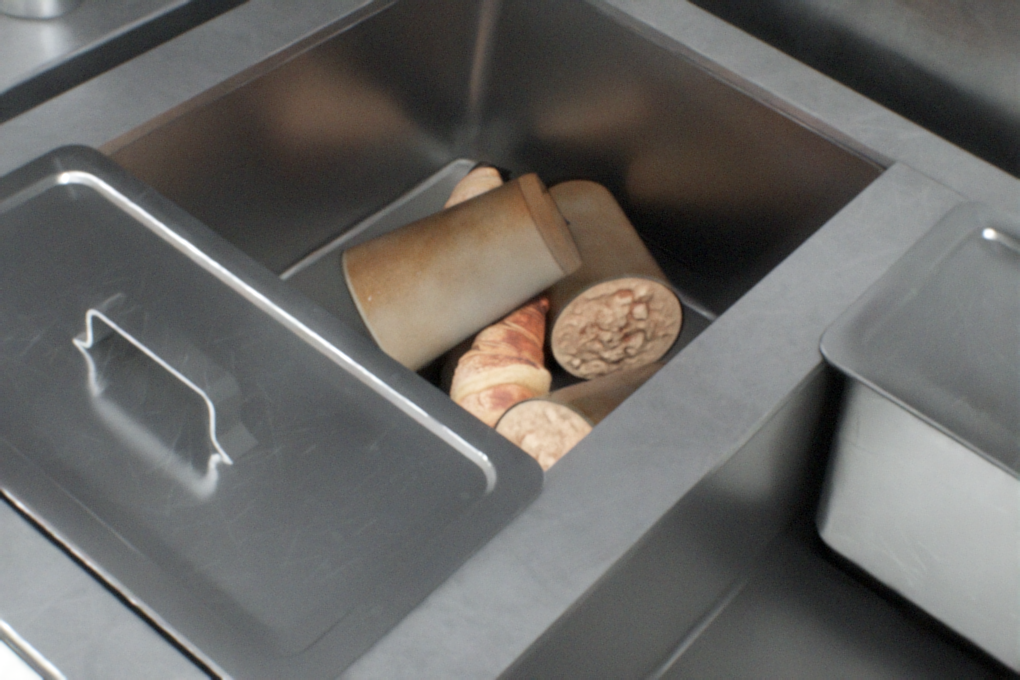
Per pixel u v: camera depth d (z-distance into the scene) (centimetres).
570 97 105.6
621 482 71.5
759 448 78.4
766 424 76.8
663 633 83.9
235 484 68.7
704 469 72.7
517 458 71.0
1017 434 76.9
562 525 69.3
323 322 75.5
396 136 106.8
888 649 89.6
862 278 83.5
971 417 77.2
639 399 75.3
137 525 66.5
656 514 70.4
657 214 105.9
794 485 90.4
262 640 63.3
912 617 91.4
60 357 72.6
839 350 78.6
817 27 98.6
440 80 107.4
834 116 93.5
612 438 73.3
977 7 90.9
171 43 90.3
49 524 65.3
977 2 90.8
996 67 92.1
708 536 80.0
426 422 72.3
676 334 100.2
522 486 69.9
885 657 89.2
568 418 85.0
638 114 102.5
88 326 71.7
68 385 71.4
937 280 84.2
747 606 90.5
